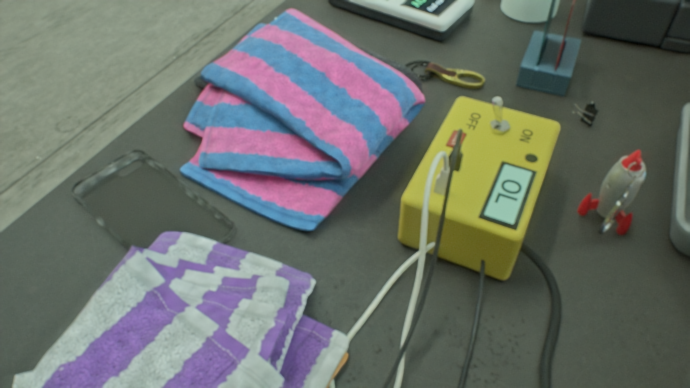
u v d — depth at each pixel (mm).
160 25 2073
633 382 333
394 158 473
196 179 452
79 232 422
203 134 481
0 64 1908
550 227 417
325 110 434
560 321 362
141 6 2177
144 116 519
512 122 420
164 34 2027
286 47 472
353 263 397
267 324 316
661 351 346
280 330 314
